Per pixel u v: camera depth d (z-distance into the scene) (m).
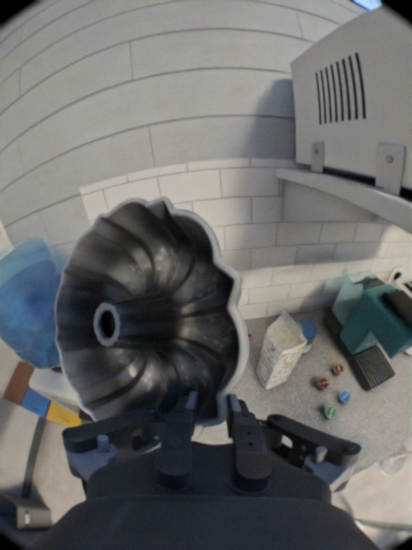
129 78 0.244
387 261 0.562
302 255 0.539
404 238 0.495
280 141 0.357
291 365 0.391
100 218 0.194
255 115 0.321
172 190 0.417
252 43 0.194
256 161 0.380
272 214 0.462
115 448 0.055
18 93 0.166
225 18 0.141
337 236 0.500
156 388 0.224
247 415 0.091
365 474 0.484
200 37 0.186
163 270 0.253
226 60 0.231
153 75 0.249
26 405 0.609
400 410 0.277
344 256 0.545
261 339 0.609
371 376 0.380
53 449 0.756
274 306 0.666
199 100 0.297
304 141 0.286
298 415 0.381
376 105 0.097
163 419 0.089
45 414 0.630
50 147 0.310
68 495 0.471
